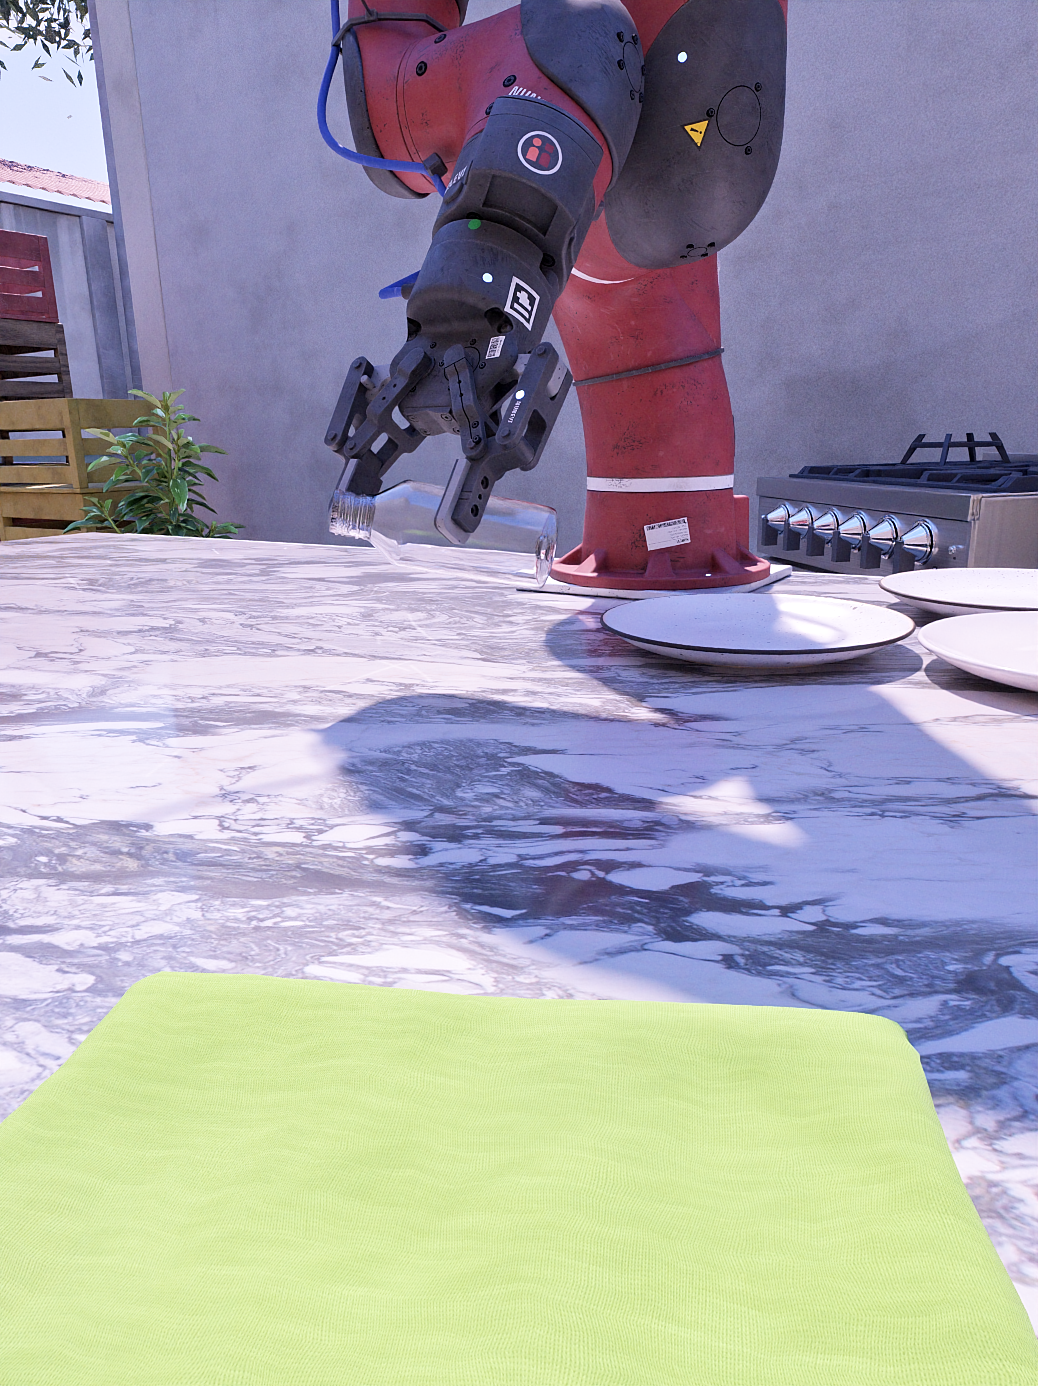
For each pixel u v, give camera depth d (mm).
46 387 3491
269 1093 192
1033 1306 156
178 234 3879
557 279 520
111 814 371
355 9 607
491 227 494
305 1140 178
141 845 342
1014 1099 204
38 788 401
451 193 505
